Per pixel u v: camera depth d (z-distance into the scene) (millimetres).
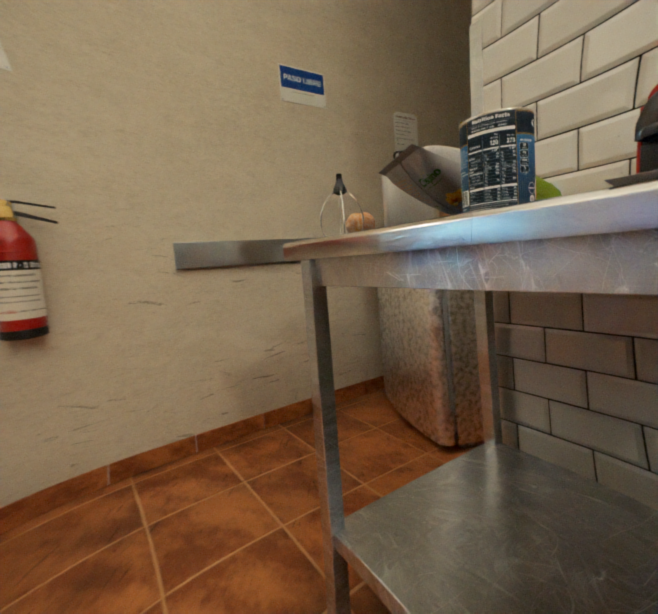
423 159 637
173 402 1811
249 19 2001
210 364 1900
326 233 2263
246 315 1996
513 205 434
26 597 1252
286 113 2115
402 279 644
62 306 1584
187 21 1840
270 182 2065
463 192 520
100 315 1651
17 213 1451
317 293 868
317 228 2229
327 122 2261
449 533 879
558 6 1061
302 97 2166
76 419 1617
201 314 1873
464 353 1651
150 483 1648
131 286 1710
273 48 2072
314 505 1397
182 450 1828
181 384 1828
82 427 1628
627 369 999
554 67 1068
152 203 1753
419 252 607
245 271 1991
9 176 1512
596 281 415
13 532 1529
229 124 1943
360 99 2392
